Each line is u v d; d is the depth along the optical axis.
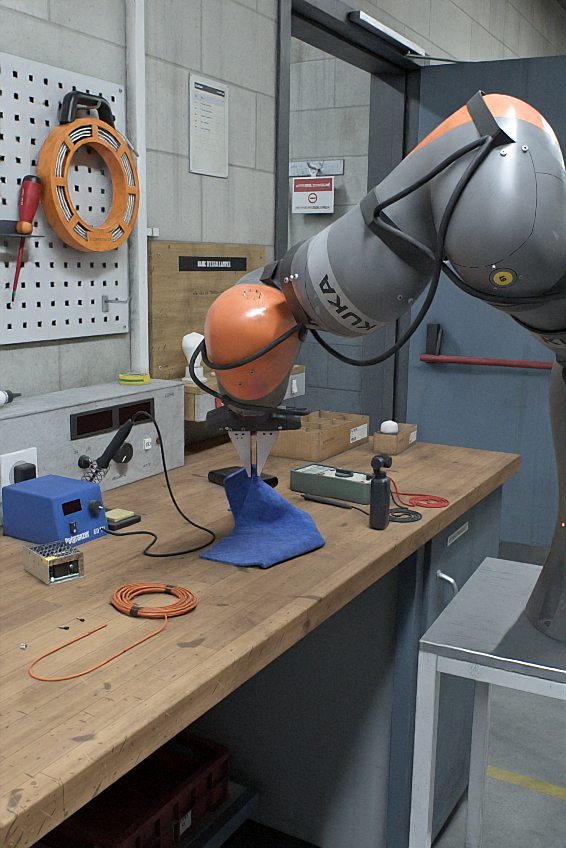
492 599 1.304
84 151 1.712
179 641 1.040
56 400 1.621
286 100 2.368
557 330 0.970
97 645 1.026
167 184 1.973
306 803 1.900
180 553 1.344
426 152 0.902
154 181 1.932
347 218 0.960
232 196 2.209
